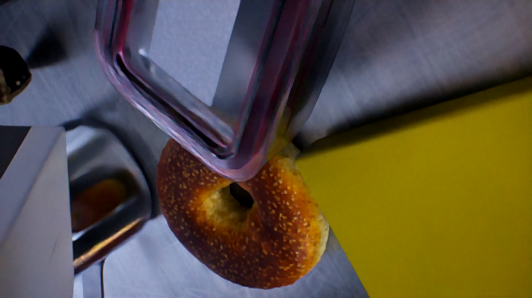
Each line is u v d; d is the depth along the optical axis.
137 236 0.681
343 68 0.493
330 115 0.514
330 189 0.503
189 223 0.581
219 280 0.644
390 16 0.460
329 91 0.506
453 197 0.455
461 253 0.468
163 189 0.581
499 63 0.435
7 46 0.672
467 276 0.472
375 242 0.501
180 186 0.571
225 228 0.573
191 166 0.559
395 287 0.507
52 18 0.625
